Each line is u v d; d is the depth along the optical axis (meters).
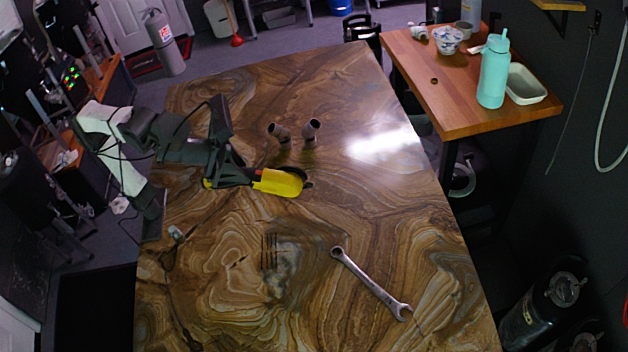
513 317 1.188
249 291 0.905
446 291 0.813
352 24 1.975
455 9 1.619
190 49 3.525
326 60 1.490
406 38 1.372
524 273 1.539
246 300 0.890
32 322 1.695
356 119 1.233
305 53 1.552
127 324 1.734
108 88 2.623
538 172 1.293
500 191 1.543
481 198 1.542
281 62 1.537
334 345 0.783
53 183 1.738
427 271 0.856
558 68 0.984
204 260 0.984
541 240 1.346
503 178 1.627
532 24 1.047
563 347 0.804
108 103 2.595
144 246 1.046
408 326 0.779
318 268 0.916
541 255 1.357
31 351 1.572
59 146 2.119
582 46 0.810
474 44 1.291
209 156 0.722
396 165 1.081
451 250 0.878
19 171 1.466
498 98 1.012
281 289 0.896
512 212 1.593
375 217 0.982
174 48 3.079
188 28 3.688
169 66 3.151
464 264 0.846
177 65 3.183
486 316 0.749
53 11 1.981
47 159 2.061
